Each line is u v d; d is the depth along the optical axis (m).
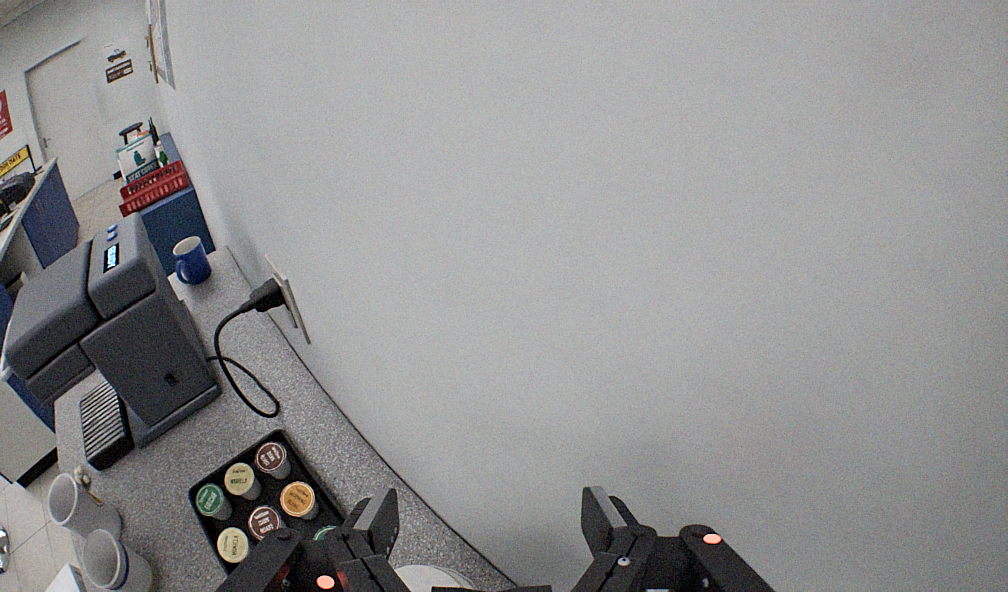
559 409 0.157
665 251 0.093
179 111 0.855
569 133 0.095
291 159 0.241
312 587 0.087
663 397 0.115
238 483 0.415
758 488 0.102
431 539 0.450
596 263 0.110
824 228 0.062
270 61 0.201
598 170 0.095
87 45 2.003
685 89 0.070
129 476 0.397
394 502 0.138
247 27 0.209
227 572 0.330
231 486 0.409
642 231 0.095
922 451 0.055
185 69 0.519
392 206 0.172
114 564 0.253
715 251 0.083
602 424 0.142
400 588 0.071
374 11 0.118
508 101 0.103
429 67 0.115
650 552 0.092
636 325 0.110
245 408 0.554
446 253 0.159
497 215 0.128
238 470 0.429
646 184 0.088
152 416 0.446
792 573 0.103
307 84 0.178
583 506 0.143
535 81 0.094
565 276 0.121
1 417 0.573
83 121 2.554
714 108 0.068
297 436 0.536
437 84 0.117
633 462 0.140
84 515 0.253
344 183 0.196
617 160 0.090
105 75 2.466
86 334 0.318
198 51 0.372
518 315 0.146
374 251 0.207
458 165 0.129
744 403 0.094
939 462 0.051
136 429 0.439
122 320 0.361
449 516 0.435
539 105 0.097
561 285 0.124
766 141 0.064
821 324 0.070
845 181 0.055
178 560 0.334
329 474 0.500
